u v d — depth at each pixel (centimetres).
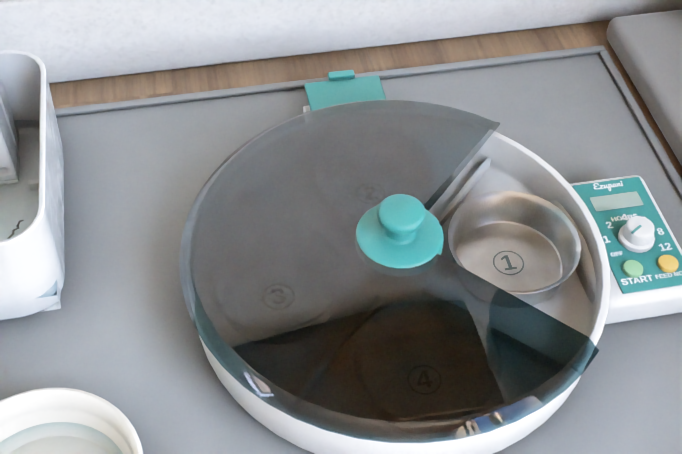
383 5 90.2
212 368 69.7
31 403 63.6
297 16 89.3
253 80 90.6
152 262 75.9
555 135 85.9
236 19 88.2
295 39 91.3
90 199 80.2
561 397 65.0
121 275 75.0
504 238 75.7
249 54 91.6
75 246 76.9
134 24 86.5
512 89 89.8
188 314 72.7
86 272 75.2
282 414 62.1
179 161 83.2
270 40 90.8
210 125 86.1
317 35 91.4
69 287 74.2
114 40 87.4
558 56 92.6
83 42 86.9
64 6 83.7
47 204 68.5
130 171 82.3
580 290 72.7
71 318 72.3
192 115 86.9
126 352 70.4
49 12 83.8
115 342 71.0
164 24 87.1
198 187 81.2
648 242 72.4
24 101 81.4
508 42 94.8
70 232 77.8
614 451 65.8
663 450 65.9
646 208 75.6
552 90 89.8
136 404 67.7
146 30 87.2
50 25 84.9
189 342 71.1
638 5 96.3
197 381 68.9
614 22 93.0
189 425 66.6
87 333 71.5
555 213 74.0
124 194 80.6
